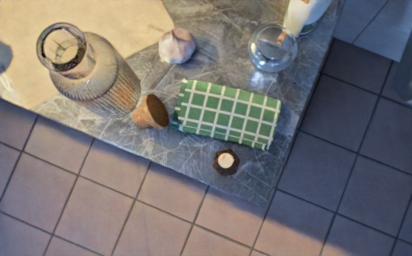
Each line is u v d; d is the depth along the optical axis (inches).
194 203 65.77
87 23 33.02
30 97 32.50
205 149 31.87
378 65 67.36
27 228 65.99
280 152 31.71
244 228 65.25
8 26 33.15
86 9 33.14
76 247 65.53
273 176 31.54
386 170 65.62
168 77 32.51
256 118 31.27
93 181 66.58
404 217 64.89
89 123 32.28
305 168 65.93
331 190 65.49
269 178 31.53
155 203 65.91
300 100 32.09
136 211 65.89
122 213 65.91
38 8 33.26
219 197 65.84
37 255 65.53
